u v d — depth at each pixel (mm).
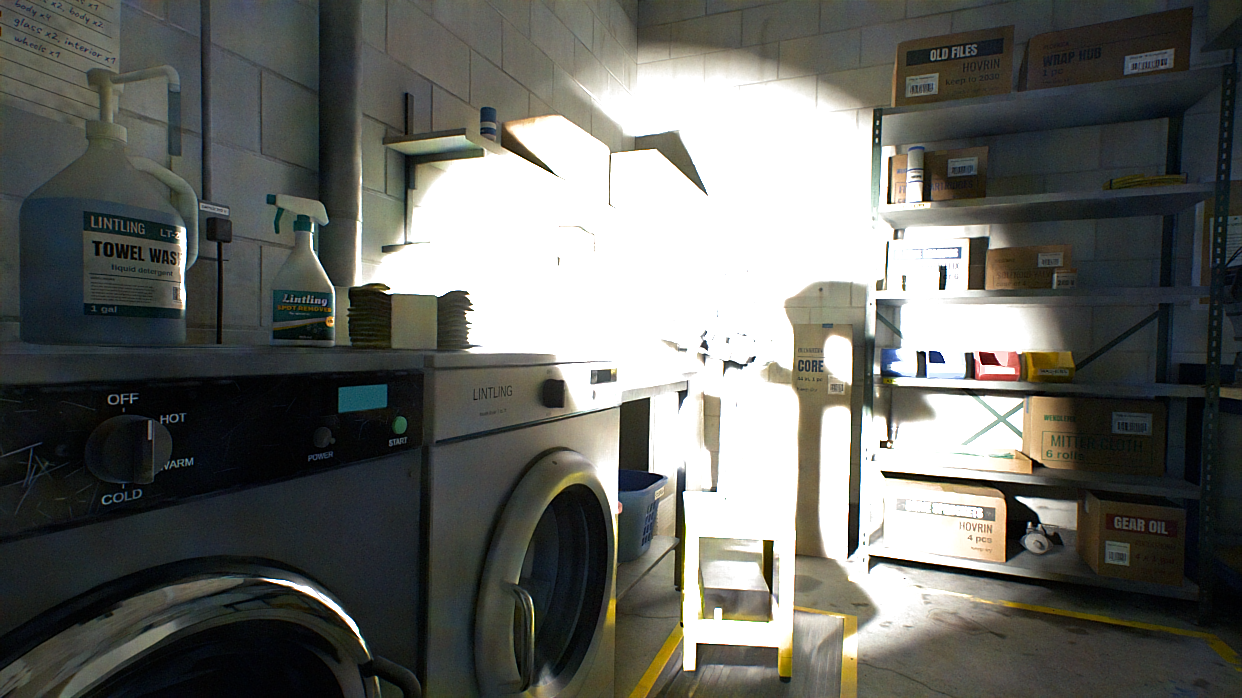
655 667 1969
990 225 3062
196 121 1368
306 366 678
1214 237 2386
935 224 3068
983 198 2662
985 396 3078
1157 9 2819
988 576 2863
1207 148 2759
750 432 3504
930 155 2903
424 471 884
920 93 2794
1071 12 2933
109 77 840
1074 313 2938
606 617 1346
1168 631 2358
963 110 2732
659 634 2201
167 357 548
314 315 1147
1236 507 2738
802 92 3378
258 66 1502
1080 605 2569
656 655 2051
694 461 3410
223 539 601
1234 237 2717
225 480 597
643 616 2342
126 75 827
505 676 985
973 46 2723
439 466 891
